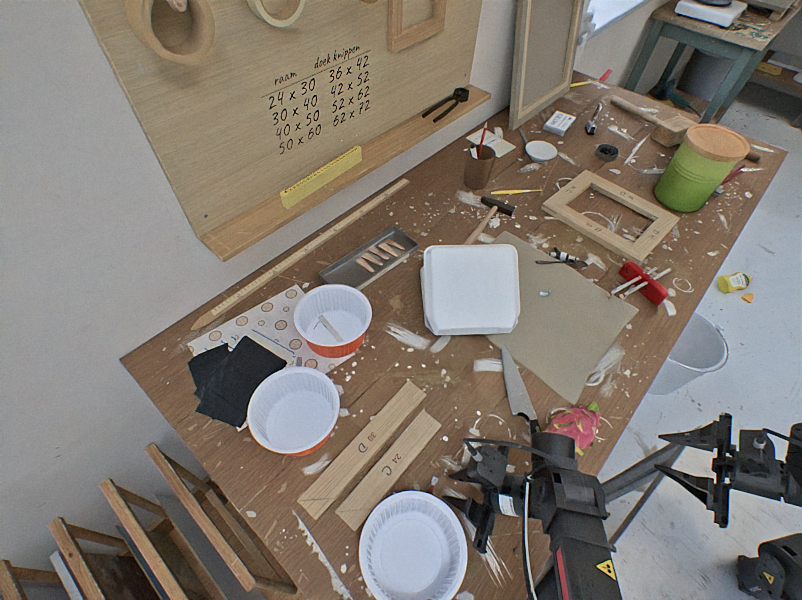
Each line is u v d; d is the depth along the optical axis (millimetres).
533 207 1198
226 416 790
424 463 761
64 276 695
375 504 700
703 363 1737
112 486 958
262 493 721
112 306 793
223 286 981
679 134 1373
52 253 661
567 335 937
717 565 694
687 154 1104
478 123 1459
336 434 787
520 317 961
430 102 1150
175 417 796
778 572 598
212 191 793
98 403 898
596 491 508
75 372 813
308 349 890
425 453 771
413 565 664
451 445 782
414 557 670
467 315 866
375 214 1157
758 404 1811
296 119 845
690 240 1139
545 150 1348
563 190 1221
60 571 998
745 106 3382
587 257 1087
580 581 424
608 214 1191
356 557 669
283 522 696
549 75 1486
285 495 720
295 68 779
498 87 1422
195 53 595
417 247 1065
